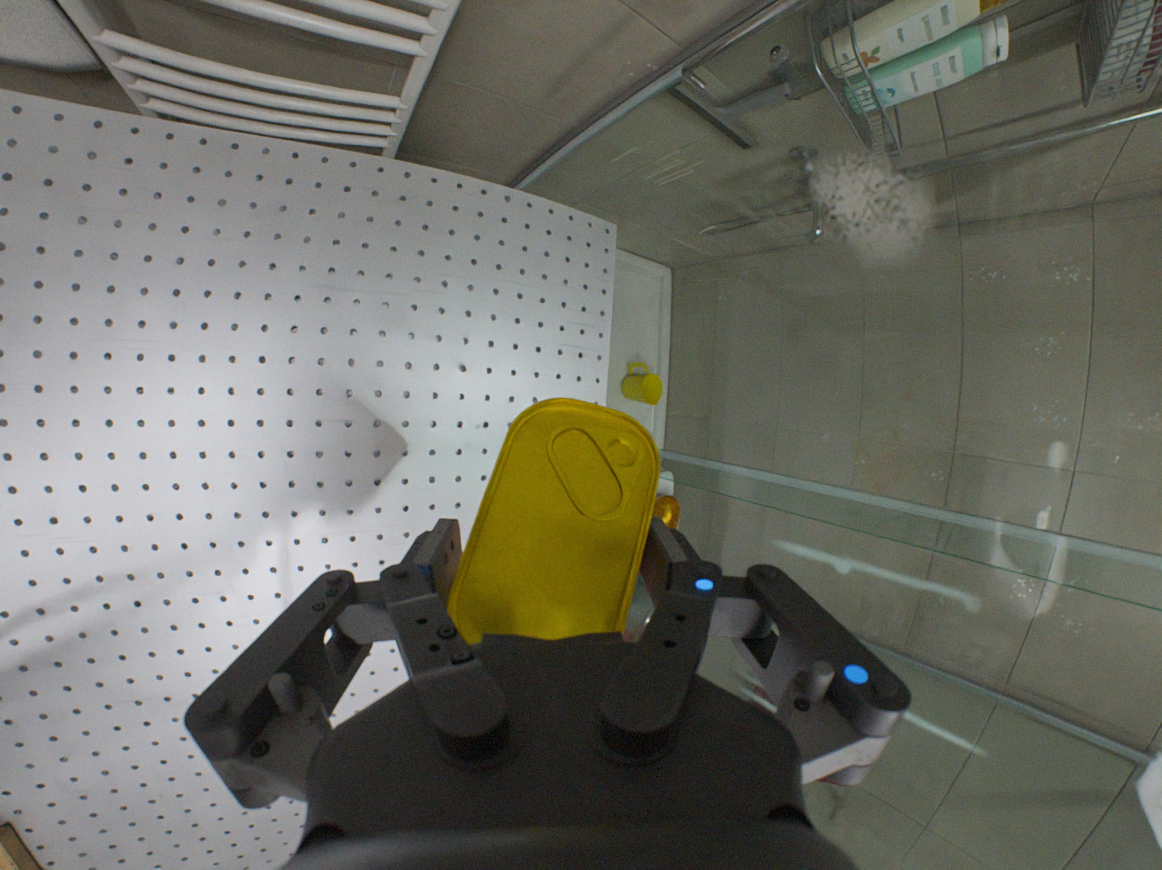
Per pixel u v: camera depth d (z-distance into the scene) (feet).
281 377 0.843
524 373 1.260
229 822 0.755
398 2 1.097
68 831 0.487
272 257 0.773
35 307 0.454
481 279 1.129
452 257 1.065
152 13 0.850
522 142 2.398
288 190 0.756
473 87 1.758
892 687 0.164
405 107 1.599
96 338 0.544
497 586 0.403
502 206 1.122
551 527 0.435
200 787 0.711
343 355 0.935
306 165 0.765
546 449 0.475
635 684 0.180
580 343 1.367
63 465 0.524
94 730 0.553
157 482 0.667
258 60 1.243
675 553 0.377
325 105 1.449
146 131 0.516
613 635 0.263
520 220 1.166
